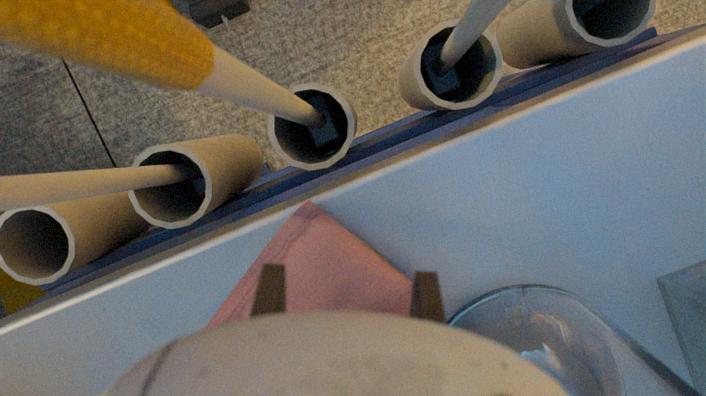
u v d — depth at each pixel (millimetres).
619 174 219
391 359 59
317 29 1083
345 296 219
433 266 225
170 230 296
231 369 58
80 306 230
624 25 256
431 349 62
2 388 236
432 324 69
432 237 224
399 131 294
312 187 909
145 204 260
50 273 268
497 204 221
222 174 270
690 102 214
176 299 229
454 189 221
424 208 222
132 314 230
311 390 55
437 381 58
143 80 81
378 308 218
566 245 224
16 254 268
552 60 306
